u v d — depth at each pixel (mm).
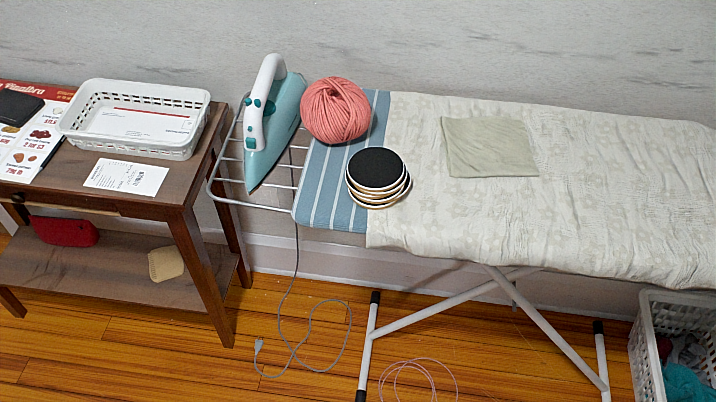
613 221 1021
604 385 1704
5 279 1712
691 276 974
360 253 1830
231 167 1610
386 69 1270
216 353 1807
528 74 1227
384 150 1037
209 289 1519
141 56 1344
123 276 1723
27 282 1707
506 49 1187
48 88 1403
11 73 1449
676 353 1692
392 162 1018
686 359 1705
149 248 1786
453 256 1025
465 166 1087
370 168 1011
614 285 1765
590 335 1859
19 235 1811
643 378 1672
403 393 1735
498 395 1734
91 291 1691
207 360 1793
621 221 1021
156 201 1190
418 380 1761
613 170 1096
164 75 1379
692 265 966
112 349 1812
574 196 1055
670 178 1085
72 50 1360
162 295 1685
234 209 1642
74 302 1913
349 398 1724
